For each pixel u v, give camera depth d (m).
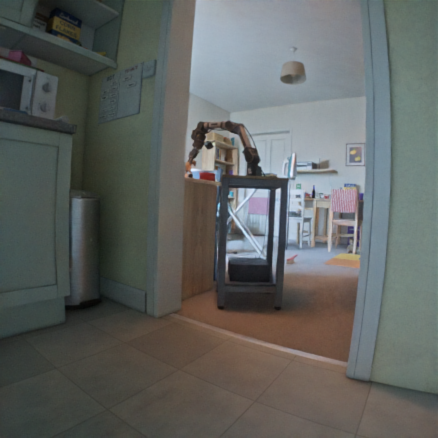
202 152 5.396
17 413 0.629
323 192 5.086
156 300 1.435
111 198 1.654
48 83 1.201
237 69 4.047
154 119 1.435
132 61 1.566
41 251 1.118
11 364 0.853
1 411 0.618
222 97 5.229
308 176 5.232
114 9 1.661
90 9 1.545
